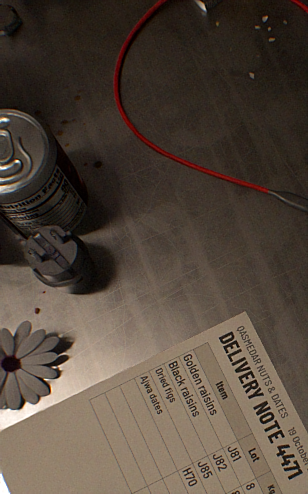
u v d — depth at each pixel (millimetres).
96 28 599
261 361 545
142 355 547
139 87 589
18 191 476
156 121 583
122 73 592
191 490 528
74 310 554
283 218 568
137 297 556
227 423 537
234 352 547
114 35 598
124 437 535
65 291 549
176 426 536
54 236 492
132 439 535
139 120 584
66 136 581
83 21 601
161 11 602
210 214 568
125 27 600
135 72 592
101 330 551
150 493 527
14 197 479
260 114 584
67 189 517
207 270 560
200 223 567
